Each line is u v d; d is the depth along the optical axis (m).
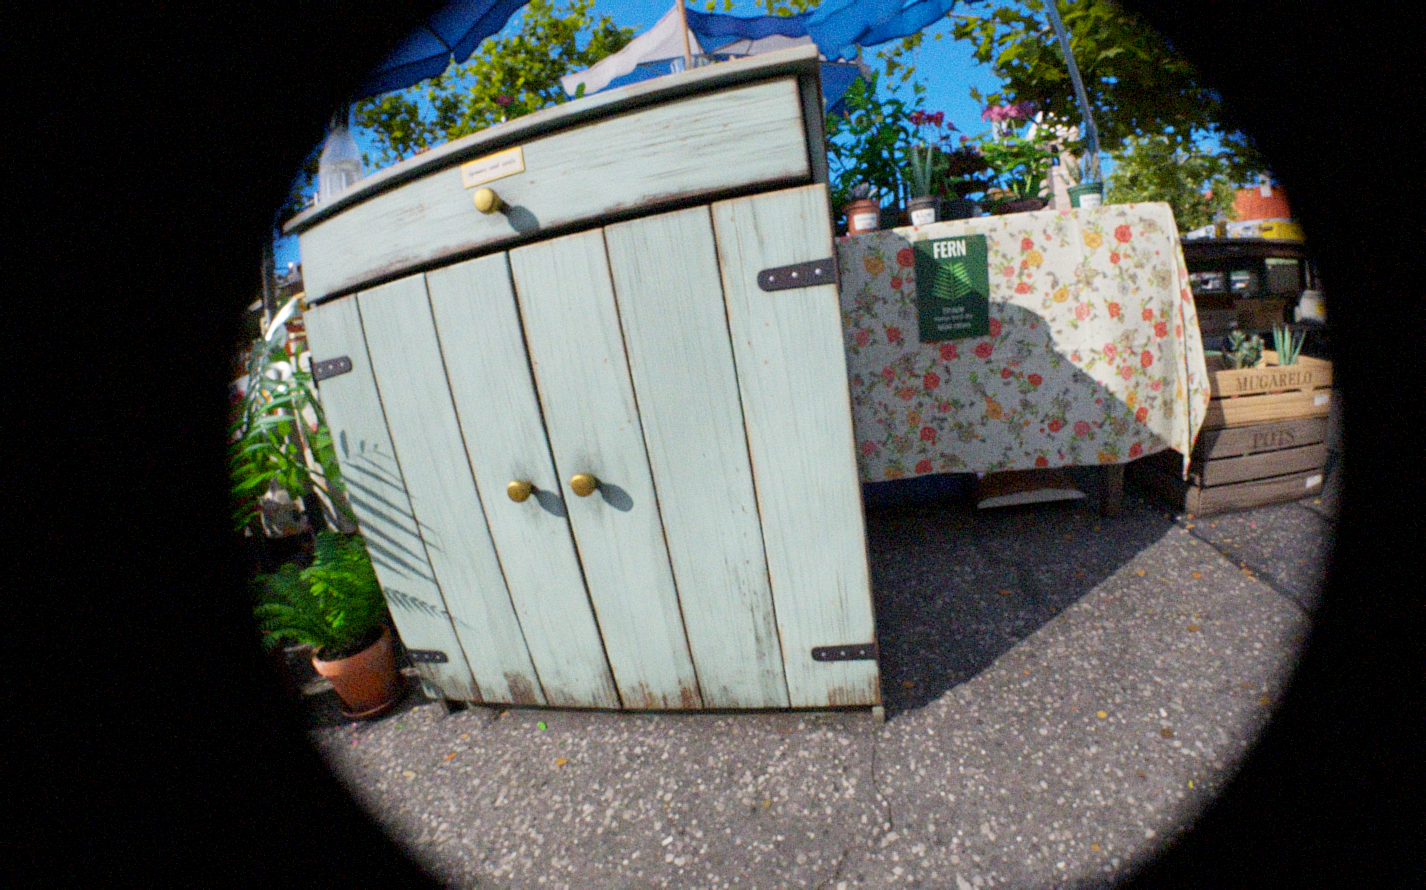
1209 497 1.068
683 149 0.503
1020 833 0.479
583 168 0.518
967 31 3.361
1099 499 1.299
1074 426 1.014
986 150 1.489
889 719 0.683
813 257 0.517
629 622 0.659
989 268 0.987
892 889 0.446
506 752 0.692
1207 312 3.026
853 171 1.379
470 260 0.577
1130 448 0.996
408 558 0.681
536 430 0.603
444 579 0.681
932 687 0.732
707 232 0.522
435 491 0.645
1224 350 1.230
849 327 1.037
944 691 0.720
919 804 0.541
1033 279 0.977
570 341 0.569
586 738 0.714
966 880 0.440
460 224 0.548
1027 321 0.998
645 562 0.632
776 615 0.637
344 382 0.621
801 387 0.553
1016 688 0.698
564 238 0.540
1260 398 1.005
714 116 0.491
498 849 0.522
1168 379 0.988
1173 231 0.918
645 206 0.523
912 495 1.452
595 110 0.495
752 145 0.495
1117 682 0.665
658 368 0.566
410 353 0.597
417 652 0.726
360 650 0.768
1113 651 0.730
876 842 0.502
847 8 1.375
